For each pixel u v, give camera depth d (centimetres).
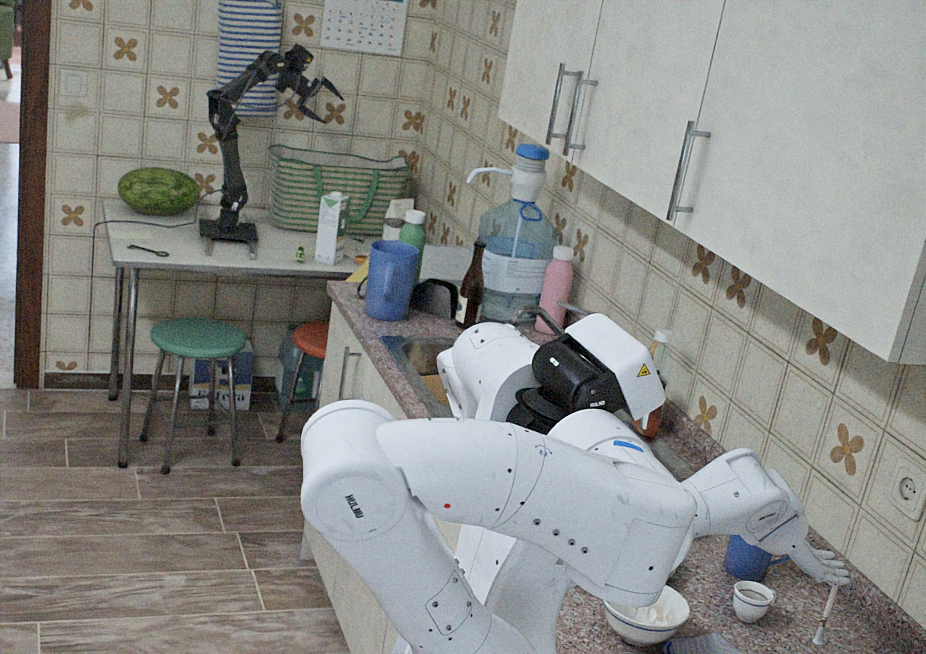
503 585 129.3
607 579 105.2
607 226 305.6
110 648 311.3
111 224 399.1
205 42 417.5
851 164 163.7
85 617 322.0
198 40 416.5
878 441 207.9
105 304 443.2
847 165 164.5
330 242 391.5
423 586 105.7
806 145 173.2
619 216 299.6
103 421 431.1
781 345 234.9
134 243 384.1
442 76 428.4
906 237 153.3
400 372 277.3
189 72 419.8
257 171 441.0
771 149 181.3
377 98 444.0
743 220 187.9
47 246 428.4
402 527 100.8
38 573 337.5
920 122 151.4
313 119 439.8
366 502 98.2
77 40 404.6
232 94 384.5
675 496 106.0
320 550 340.6
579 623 190.8
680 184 199.2
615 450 115.8
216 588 344.2
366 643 294.6
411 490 98.6
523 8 272.6
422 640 109.6
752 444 243.4
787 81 177.9
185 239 396.3
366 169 424.1
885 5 158.0
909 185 153.0
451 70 419.5
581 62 243.7
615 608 192.1
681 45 206.8
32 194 418.5
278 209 422.7
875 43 159.7
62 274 434.0
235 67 412.0
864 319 160.5
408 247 311.7
